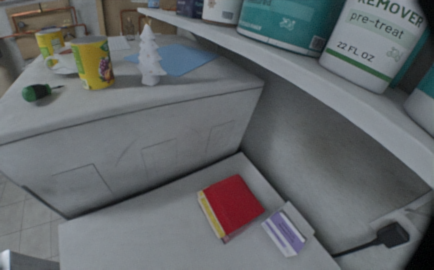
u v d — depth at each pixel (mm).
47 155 242
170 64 447
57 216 1038
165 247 360
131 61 441
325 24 159
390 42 95
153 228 392
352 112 104
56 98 261
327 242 485
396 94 174
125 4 907
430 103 79
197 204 466
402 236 241
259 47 170
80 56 247
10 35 943
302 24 161
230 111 471
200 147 514
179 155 479
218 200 450
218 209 432
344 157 405
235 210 429
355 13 109
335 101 114
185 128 411
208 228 414
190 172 596
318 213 513
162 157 437
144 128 337
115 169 369
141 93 311
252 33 201
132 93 307
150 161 420
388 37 95
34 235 867
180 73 404
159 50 549
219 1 263
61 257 280
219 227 405
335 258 454
